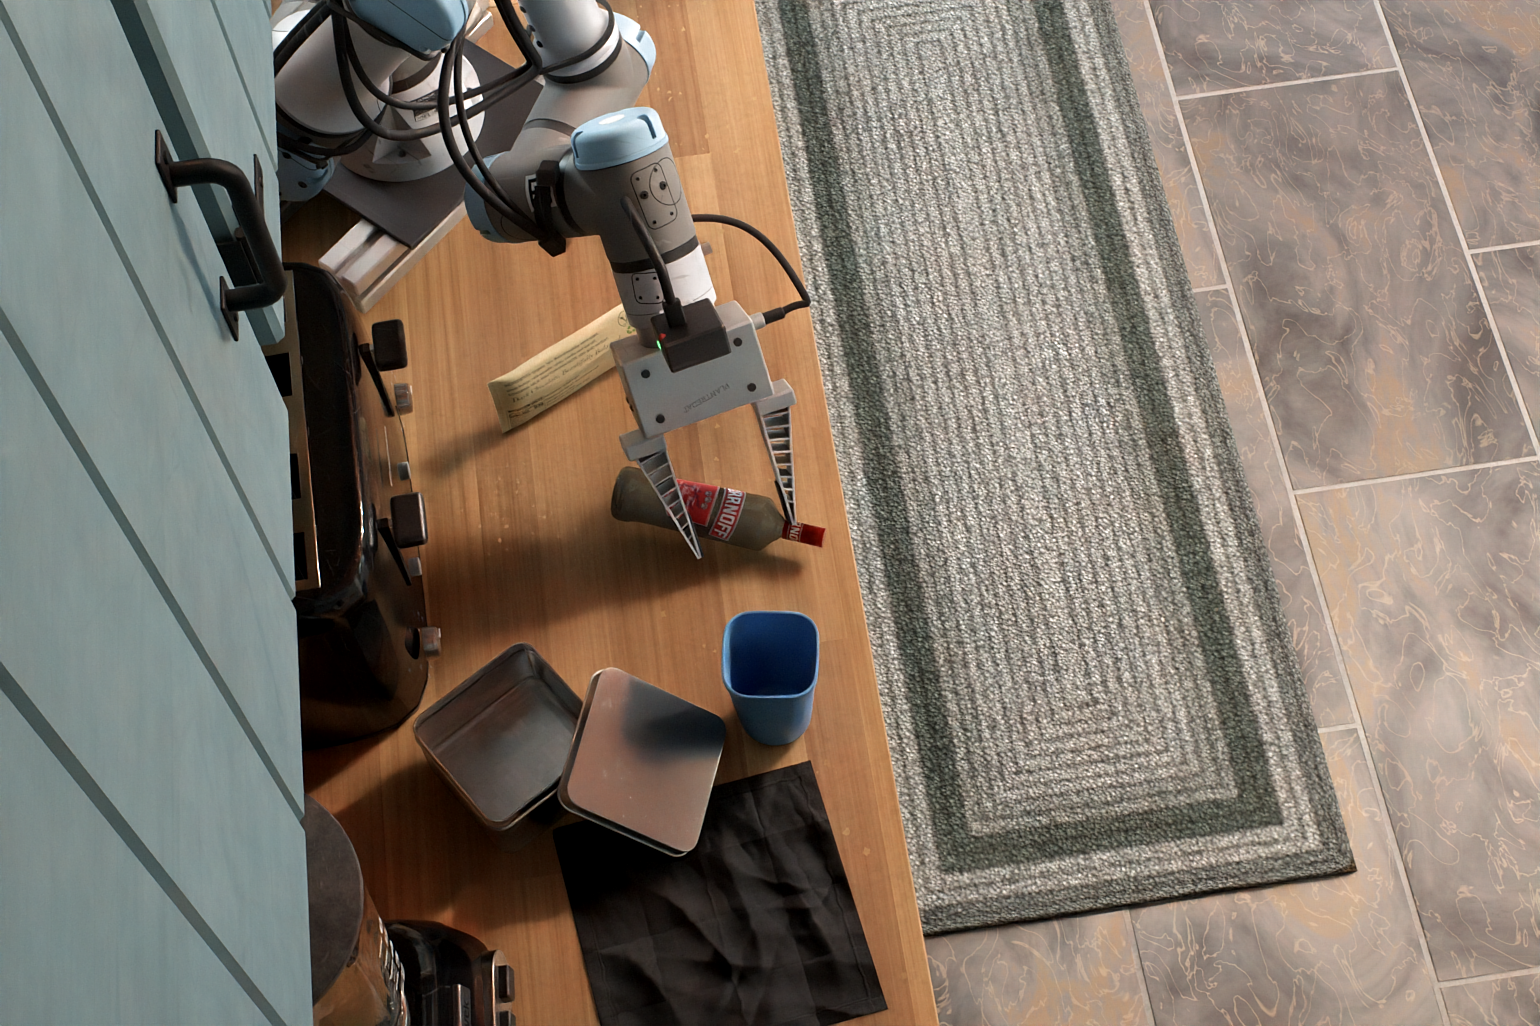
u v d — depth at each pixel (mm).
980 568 2652
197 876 851
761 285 1758
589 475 1680
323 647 1452
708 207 1797
